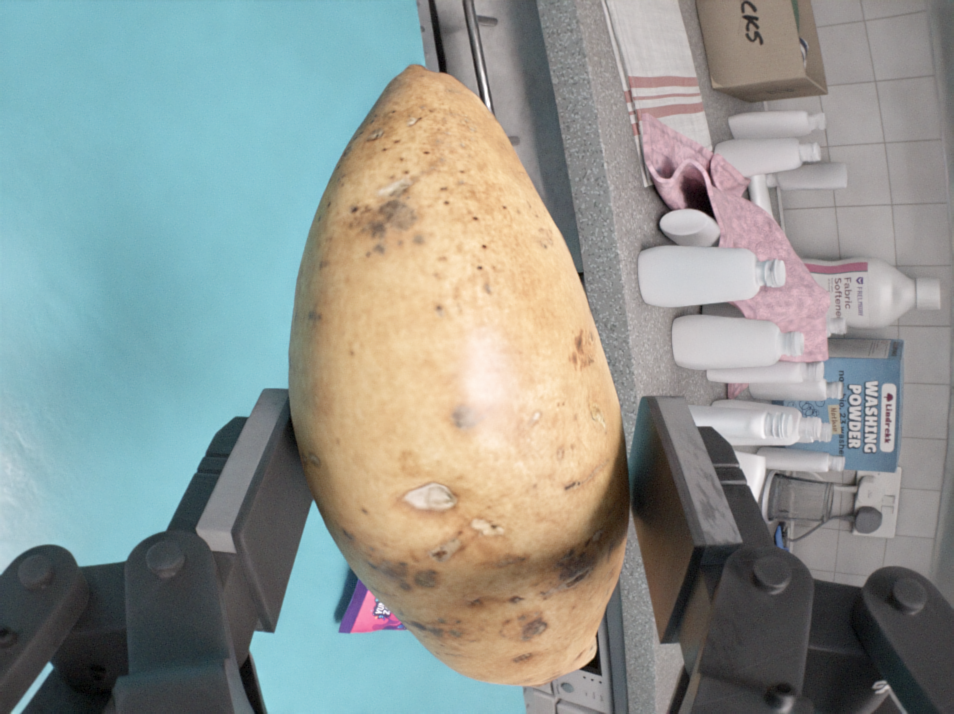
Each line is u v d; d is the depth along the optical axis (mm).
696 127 701
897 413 841
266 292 426
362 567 96
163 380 370
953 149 797
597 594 103
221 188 395
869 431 880
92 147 324
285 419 101
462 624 97
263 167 419
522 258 85
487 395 81
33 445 304
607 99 555
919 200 852
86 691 71
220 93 388
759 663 60
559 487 89
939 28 755
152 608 66
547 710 887
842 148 912
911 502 981
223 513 82
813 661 67
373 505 87
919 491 967
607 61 557
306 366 88
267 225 424
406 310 80
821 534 1117
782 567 70
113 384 344
